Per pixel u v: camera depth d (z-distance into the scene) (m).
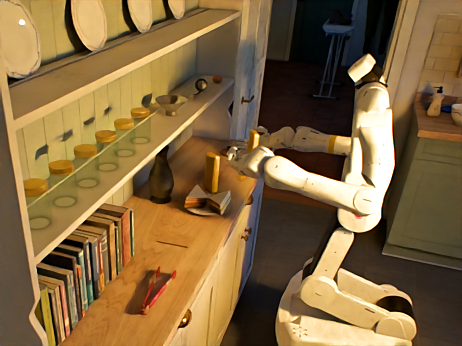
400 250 3.203
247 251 2.694
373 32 7.548
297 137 2.153
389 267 3.133
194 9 2.283
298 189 1.589
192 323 1.725
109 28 1.579
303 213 3.746
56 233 1.160
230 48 2.365
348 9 7.598
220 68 2.433
